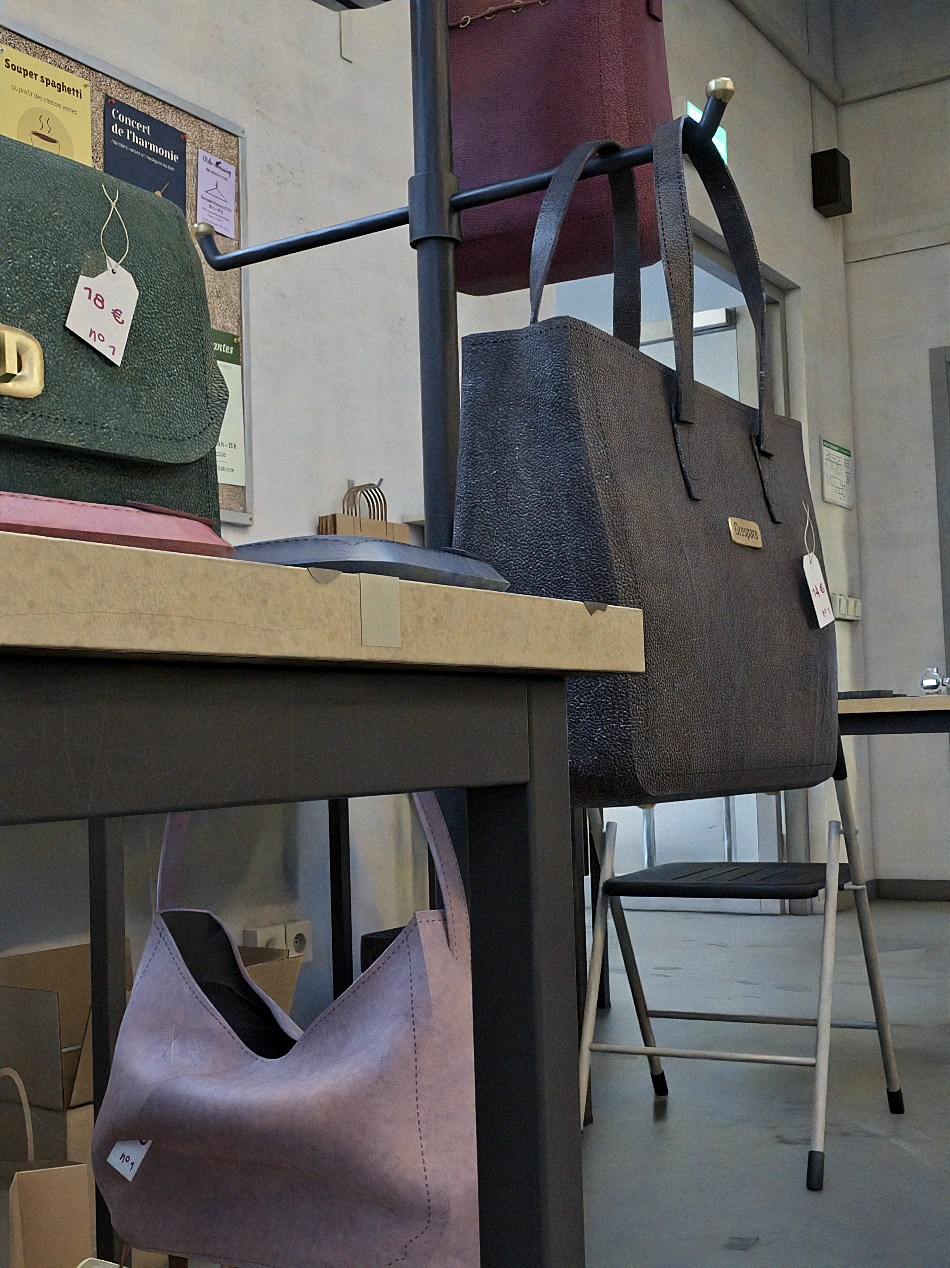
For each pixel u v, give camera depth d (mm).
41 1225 1393
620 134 1033
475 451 763
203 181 2909
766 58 5593
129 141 2746
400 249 3489
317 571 417
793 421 976
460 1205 714
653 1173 2374
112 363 598
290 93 3178
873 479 6117
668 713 743
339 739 457
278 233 3117
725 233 916
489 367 761
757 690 839
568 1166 557
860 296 6174
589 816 2660
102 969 1760
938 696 2654
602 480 732
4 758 351
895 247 6088
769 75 5608
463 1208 715
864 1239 2032
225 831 2874
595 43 1031
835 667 954
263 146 3093
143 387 611
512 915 553
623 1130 2639
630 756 723
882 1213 2138
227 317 2950
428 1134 723
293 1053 786
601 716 726
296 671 442
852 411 6173
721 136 5026
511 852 555
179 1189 793
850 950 4672
